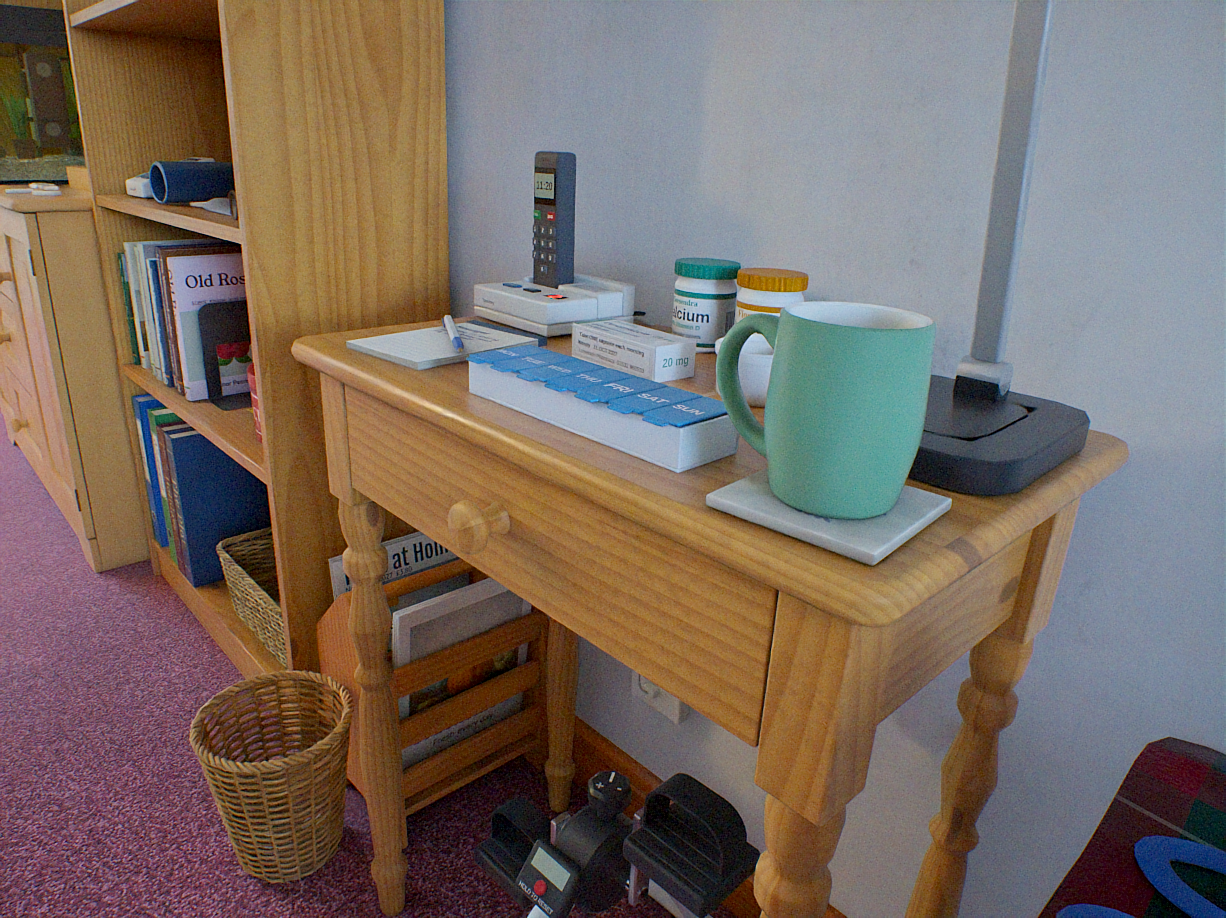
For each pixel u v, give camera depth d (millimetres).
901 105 676
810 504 404
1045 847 719
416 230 1125
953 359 690
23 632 1535
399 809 955
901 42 664
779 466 411
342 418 759
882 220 710
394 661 1032
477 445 560
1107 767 665
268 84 942
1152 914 403
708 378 684
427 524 684
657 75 857
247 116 937
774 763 445
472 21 1061
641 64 870
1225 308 543
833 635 398
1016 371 654
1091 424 621
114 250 1533
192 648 1516
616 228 949
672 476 472
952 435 495
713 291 747
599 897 789
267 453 1073
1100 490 626
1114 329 595
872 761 841
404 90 1056
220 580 1581
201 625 1589
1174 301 564
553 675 1089
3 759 1218
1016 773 726
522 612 1150
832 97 719
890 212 703
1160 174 554
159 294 1403
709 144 828
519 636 1146
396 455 699
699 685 479
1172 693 617
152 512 1694
